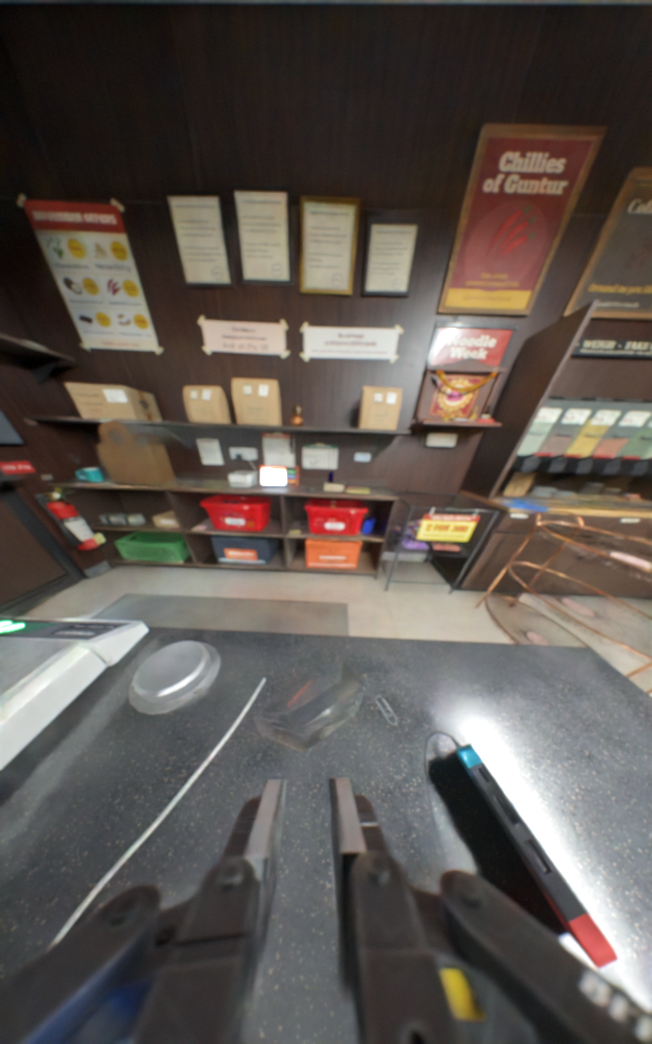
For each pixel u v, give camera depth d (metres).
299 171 0.893
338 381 1.296
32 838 0.154
